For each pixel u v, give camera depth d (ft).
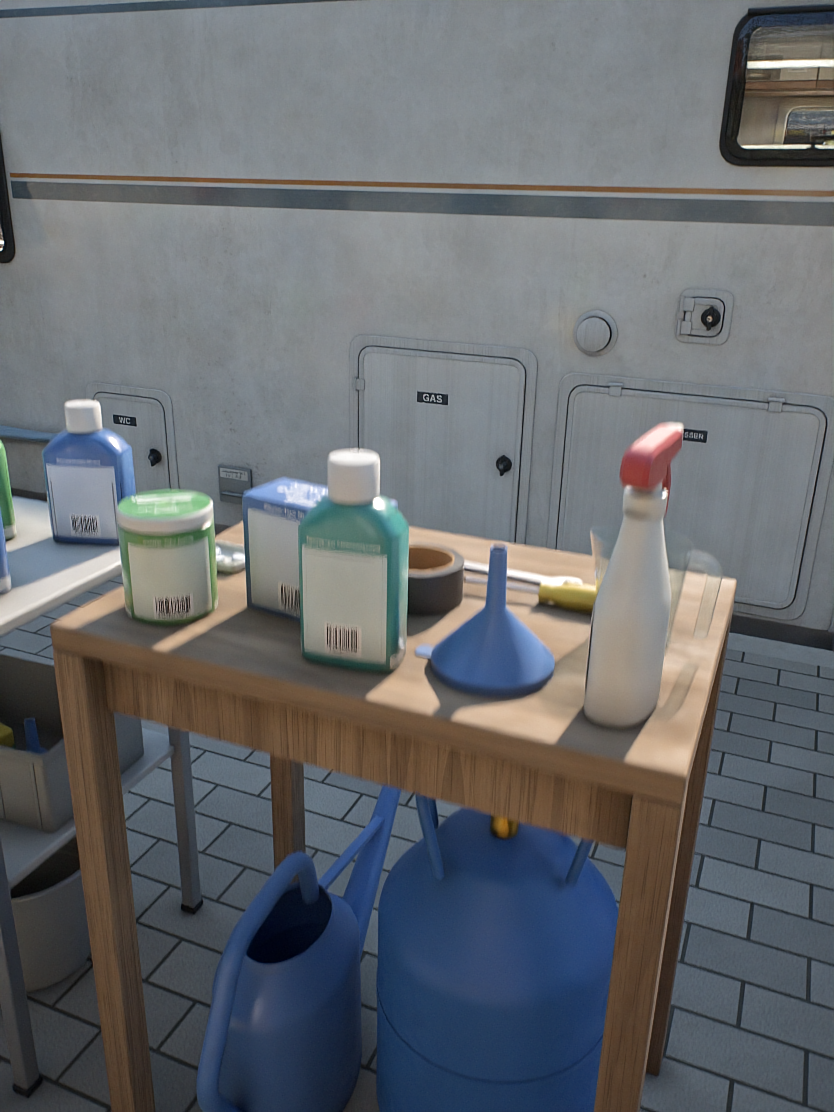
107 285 11.266
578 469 9.695
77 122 10.698
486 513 10.271
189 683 3.138
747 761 7.063
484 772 2.787
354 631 2.854
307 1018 3.870
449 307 9.699
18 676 5.076
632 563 2.496
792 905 5.626
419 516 10.608
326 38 9.293
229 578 3.578
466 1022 3.382
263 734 3.083
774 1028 4.786
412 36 8.970
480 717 2.668
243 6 9.514
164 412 11.540
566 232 9.004
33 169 11.137
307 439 10.882
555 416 9.638
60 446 4.257
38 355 12.033
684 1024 4.793
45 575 4.063
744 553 9.309
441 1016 3.423
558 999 3.362
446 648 2.899
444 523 10.513
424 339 9.920
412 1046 3.576
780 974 5.121
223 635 3.118
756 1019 4.835
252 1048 3.809
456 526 10.466
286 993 3.855
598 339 9.104
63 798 4.353
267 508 3.146
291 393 10.764
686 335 8.865
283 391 10.797
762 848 6.115
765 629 9.511
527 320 9.427
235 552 3.792
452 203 9.336
